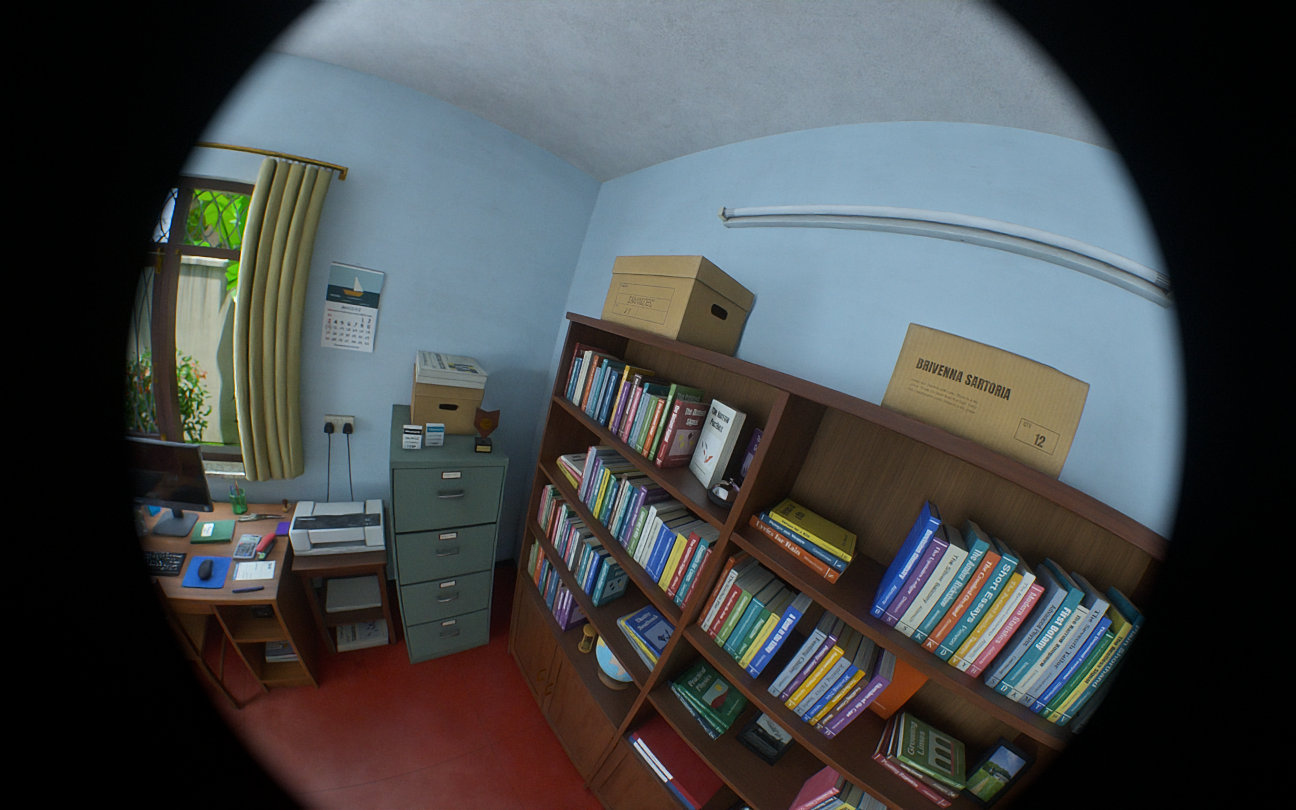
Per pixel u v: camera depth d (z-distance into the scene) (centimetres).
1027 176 37.4
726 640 62.1
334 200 85.6
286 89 47.6
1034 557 37.6
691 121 92.6
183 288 104.6
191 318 118.9
